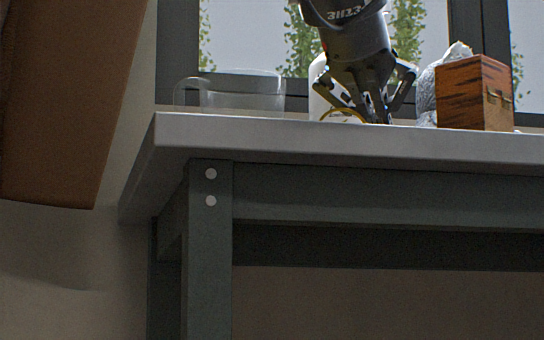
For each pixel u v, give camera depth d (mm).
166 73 1543
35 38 1302
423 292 1476
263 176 996
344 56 1070
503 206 1046
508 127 1065
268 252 1347
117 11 1344
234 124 950
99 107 1303
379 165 1013
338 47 1066
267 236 1351
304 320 1428
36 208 1378
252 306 1416
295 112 1576
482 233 1421
